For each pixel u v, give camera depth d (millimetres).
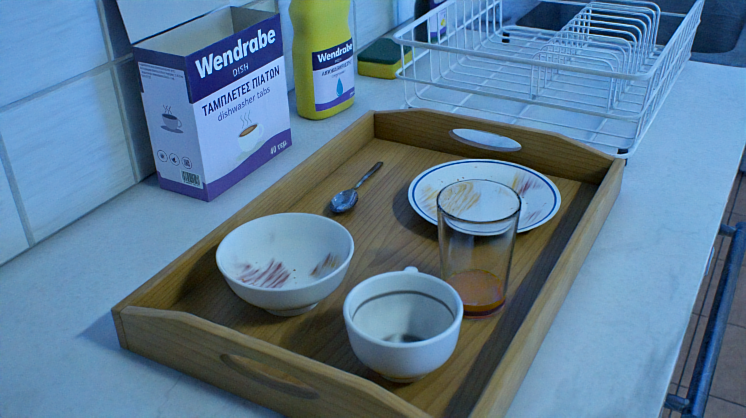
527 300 666
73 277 732
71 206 808
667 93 1015
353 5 1222
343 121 1026
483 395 523
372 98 1091
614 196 806
